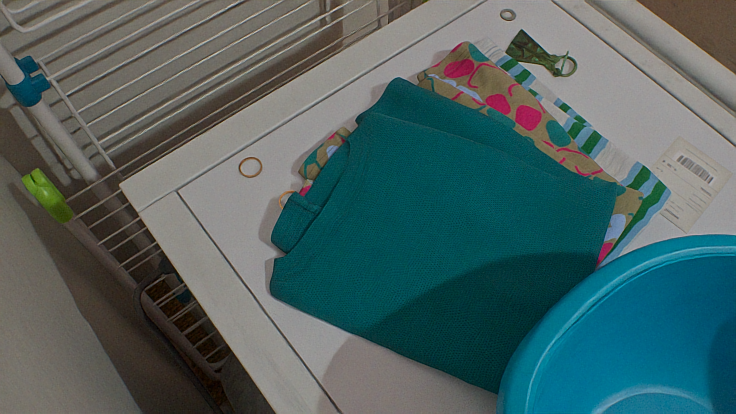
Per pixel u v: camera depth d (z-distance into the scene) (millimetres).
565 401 405
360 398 421
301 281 449
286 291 447
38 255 636
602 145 508
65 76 798
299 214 467
